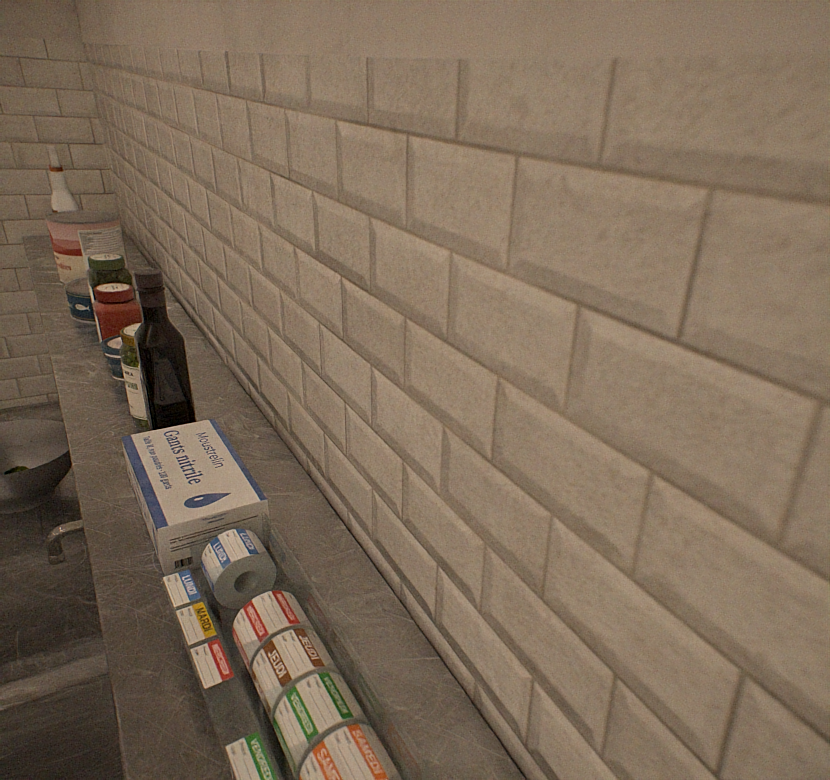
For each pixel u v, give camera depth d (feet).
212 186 3.828
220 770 1.889
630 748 1.489
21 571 5.798
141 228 6.558
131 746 1.953
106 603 2.442
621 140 1.192
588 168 1.270
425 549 2.231
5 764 4.613
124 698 2.092
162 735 1.982
